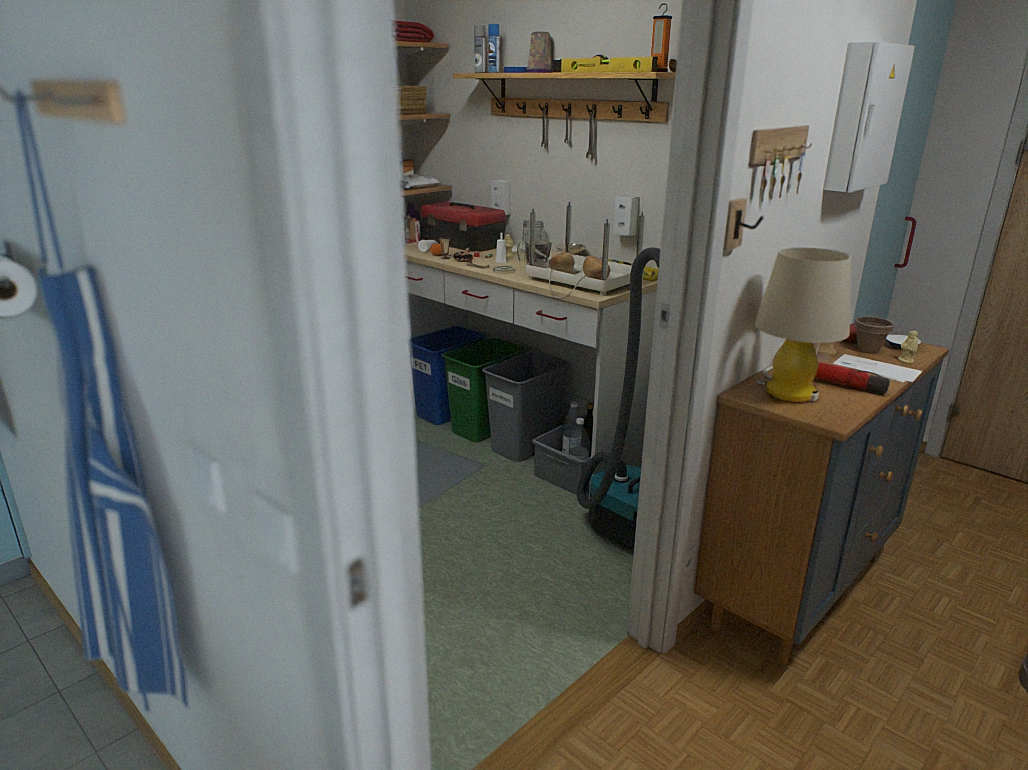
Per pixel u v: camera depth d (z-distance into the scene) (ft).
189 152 2.738
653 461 6.836
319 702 3.396
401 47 11.584
